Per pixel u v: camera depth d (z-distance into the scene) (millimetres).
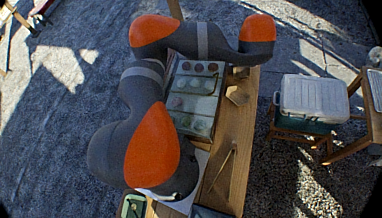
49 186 1883
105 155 375
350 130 1391
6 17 2881
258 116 1666
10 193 1954
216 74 780
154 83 520
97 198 1677
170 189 605
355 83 972
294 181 1352
